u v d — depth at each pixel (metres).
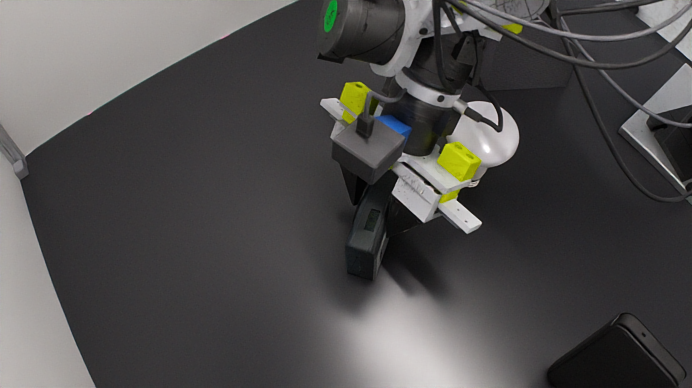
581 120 0.641
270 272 0.545
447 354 0.489
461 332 0.500
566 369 0.425
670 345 0.469
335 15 0.368
